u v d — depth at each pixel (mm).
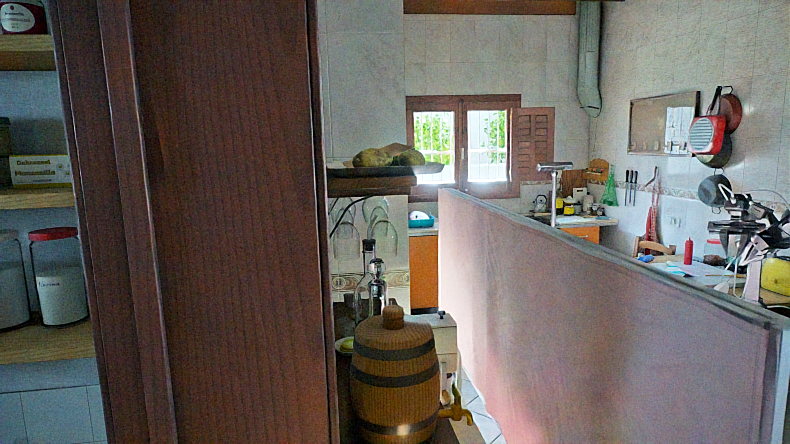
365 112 1656
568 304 1007
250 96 548
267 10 536
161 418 581
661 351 726
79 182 544
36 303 1182
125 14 507
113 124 522
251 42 539
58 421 1227
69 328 1061
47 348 961
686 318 679
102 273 557
